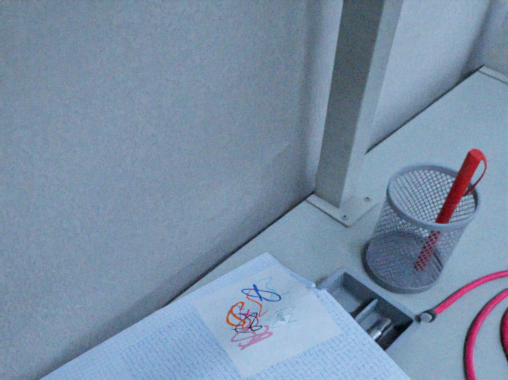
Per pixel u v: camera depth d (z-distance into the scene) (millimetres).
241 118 398
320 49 407
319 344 392
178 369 404
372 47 342
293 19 359
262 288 450
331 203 503
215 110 370
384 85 529
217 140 396
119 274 427
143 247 425
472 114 568
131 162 346
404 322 410
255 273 468
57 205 325
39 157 289
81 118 291
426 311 395
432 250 423
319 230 491
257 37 347
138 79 301
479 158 328
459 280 449
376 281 451
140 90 308
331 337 393
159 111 331
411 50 518
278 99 415
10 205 298
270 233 493
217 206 463
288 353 389
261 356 389
